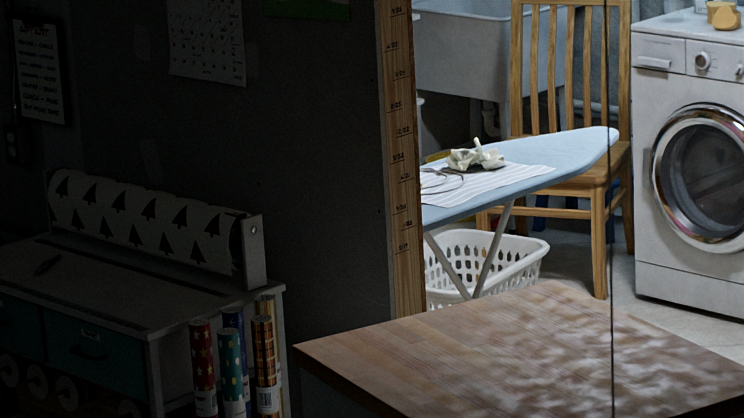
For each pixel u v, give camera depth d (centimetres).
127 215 461.1
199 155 474.7
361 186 436.5
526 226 741.1
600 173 670.6
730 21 631.7
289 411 453.3
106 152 501.9
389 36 424.2
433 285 708.2
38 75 511.3
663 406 350.1
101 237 471.6
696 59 632.0
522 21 718.9
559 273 713.7
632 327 390.1
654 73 649.5
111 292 443.6
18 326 452.7
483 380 367.2
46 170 484.9
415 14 753.4
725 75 628.2
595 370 368.9
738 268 645.4
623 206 719.7
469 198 500.8
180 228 447.8
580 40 782.5
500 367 373.1
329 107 437.3
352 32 425.8
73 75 503.7
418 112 783.2
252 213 466.0
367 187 435.2
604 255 681.1
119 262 464.3
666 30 640.8
